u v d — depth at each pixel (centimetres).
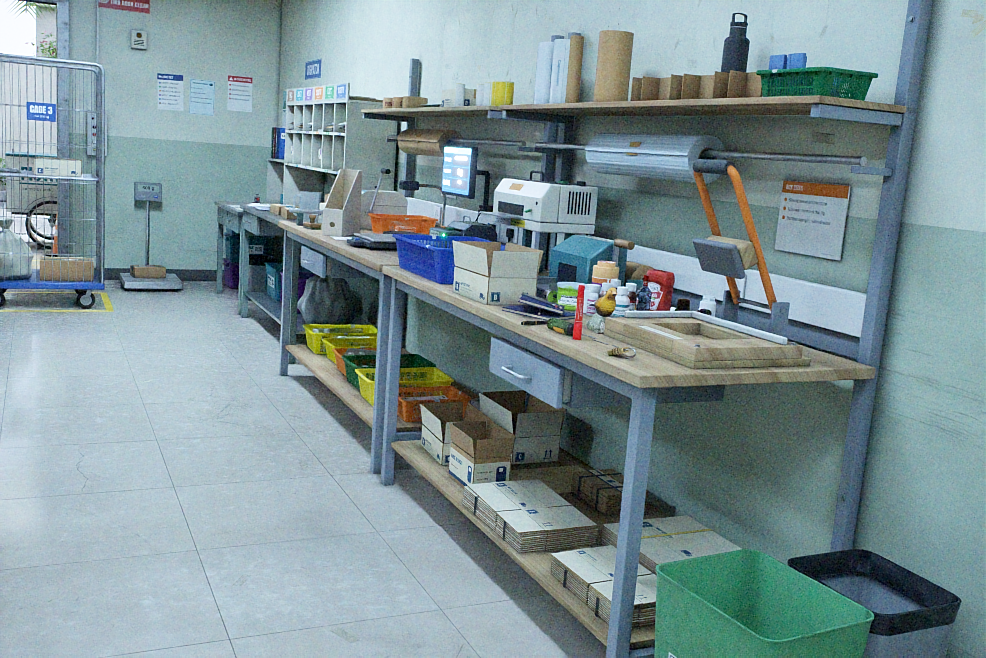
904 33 234.0
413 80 544.9
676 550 278.1
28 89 1575.0
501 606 287.6
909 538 240.4
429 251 336.0
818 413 268.2
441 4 516.5
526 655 260.5
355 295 661.7
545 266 412.5
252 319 706.2
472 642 265.2
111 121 814.9
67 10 779.3
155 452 400.6
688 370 221.5
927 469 235.3
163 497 352.4
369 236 435.5
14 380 493.8
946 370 230.2
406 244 357.1
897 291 243.1
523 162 430.4
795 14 275.1
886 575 234.2
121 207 831.0
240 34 844.8
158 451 402.2
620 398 258.5
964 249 225.4
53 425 425.8
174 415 454.5
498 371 282.0
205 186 856.7
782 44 280.0
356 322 620.4
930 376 234.3
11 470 367.7
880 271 241.2
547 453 368.7
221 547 313.7
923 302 236.0
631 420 221.2
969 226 224.2
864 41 252.2
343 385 462.0
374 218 496.6
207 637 257.2
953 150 227.9
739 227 297.9
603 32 324.8
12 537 309.2
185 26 825.0
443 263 330.2
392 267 368.2
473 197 435.4
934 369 233.2
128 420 441.3
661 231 335.3
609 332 256.0
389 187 581.0
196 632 259.3
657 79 304.5
